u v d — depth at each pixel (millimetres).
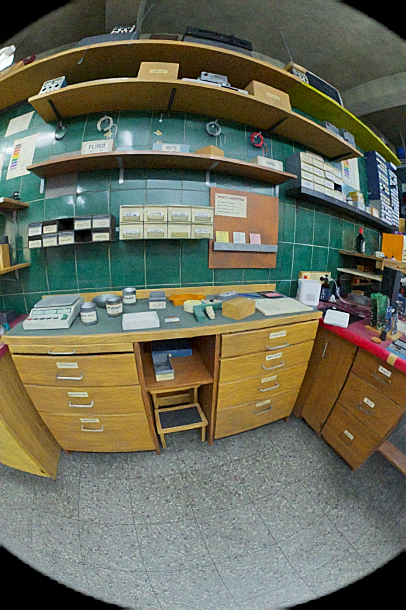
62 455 739
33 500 335
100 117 734
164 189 987
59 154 735
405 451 567
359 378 750
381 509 273
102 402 707
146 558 258
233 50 514
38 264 872
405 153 1101
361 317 994
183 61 575
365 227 1522
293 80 647
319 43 411
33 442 545
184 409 1093
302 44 502
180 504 613
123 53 420
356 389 757
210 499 651
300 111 1030
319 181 1063
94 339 638
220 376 836
